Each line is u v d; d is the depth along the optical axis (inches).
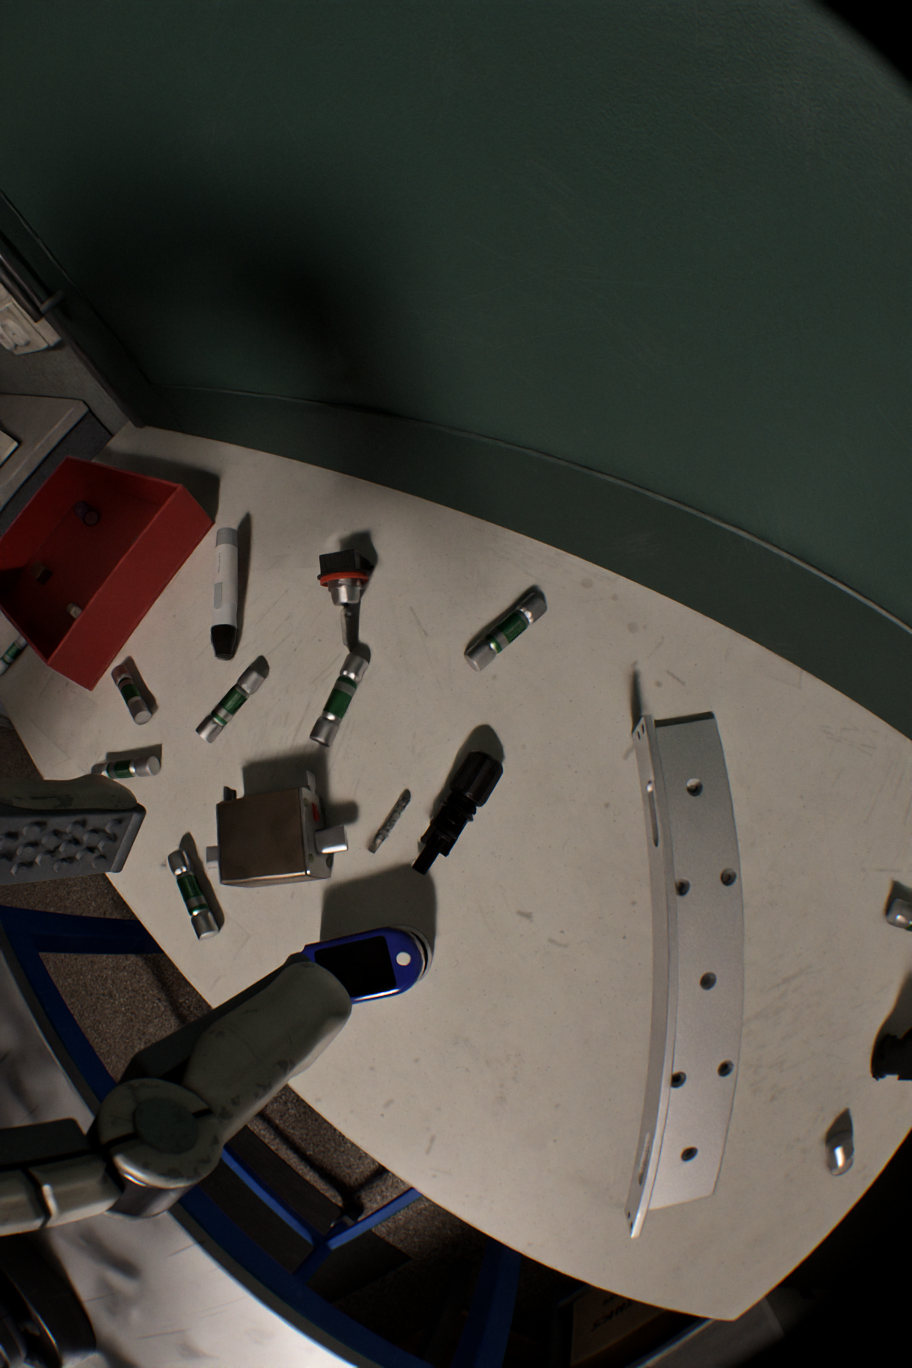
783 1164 2.88
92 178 7.98
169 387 16.52
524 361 7.22
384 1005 8.18
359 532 13.58
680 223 3.41
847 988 4.25
